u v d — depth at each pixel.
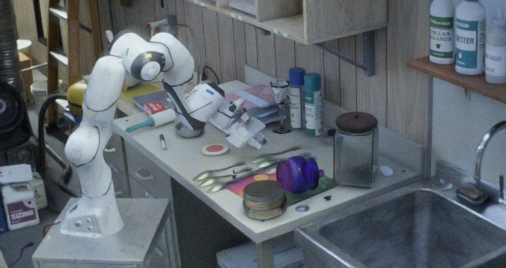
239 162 2.935
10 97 4.512
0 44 5.256
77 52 5.093
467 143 2.559
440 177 2.691
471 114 2.509
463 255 2.537
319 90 3.061
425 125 2.722
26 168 4.465
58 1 5.344
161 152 3.071
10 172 4.396
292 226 2.538
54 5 5.370
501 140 2.418
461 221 2.514
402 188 2.634
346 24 2.650
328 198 2.631
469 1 2.245
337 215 2.499
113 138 4.175
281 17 2.865
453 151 2.628
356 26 2.675
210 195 2.719
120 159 4.161
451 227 2.562
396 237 2.639
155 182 3.228
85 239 2.724
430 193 2.618
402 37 2.709
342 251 2.301
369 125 2.624
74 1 4.997
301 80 3.114
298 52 3.302
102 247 2.669
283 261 3.168
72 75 5.114
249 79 3.669
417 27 2.629
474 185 2.550
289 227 2.533
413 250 2.699
